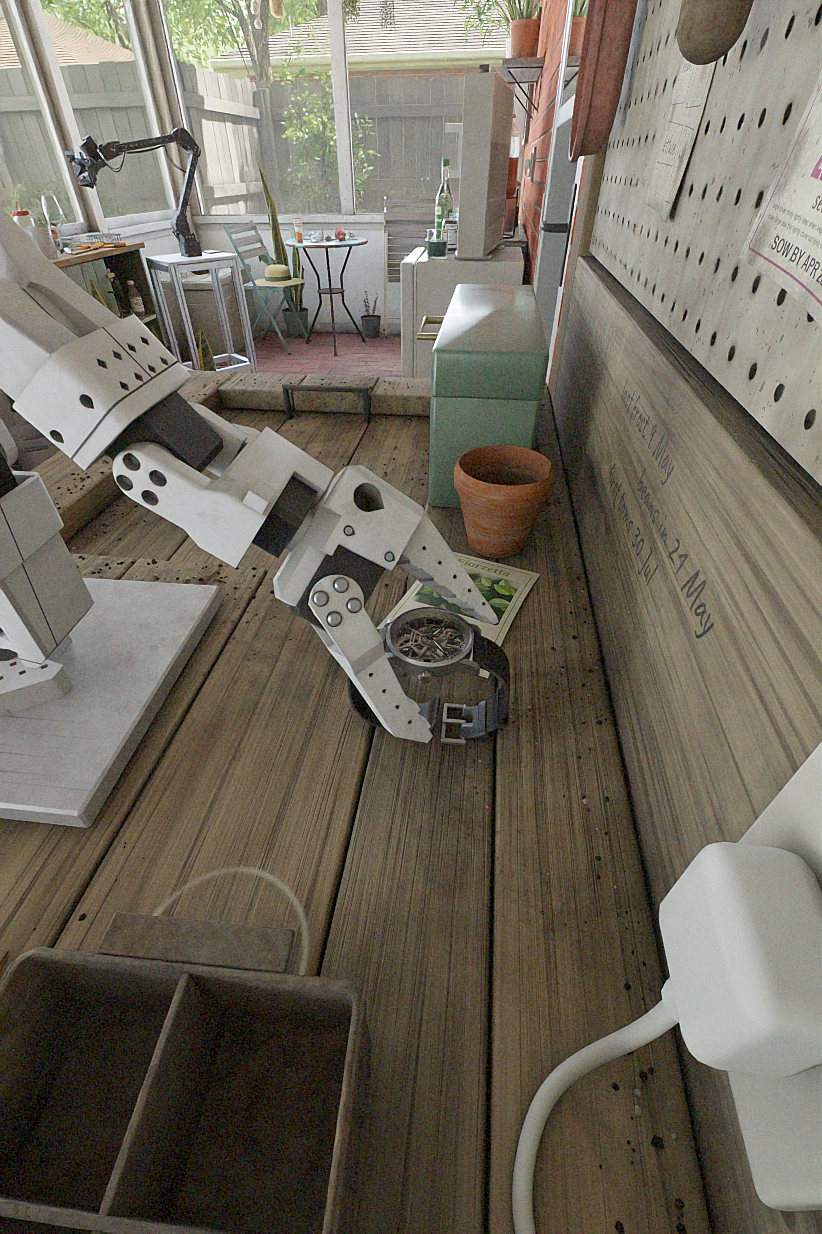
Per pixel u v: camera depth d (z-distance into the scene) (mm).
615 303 387
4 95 2639
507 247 2306
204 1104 174
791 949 99
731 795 170
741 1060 106
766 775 152
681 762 209
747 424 203
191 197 4145
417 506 232
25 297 173
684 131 294
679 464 237
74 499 501
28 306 172
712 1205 159
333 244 3595
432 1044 188
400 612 365
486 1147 178
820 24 173
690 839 196
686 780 203
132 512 540
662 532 251
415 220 4018
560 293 1117
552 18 2018
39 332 169
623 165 443
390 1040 188
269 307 4583
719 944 105
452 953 209
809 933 101
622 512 321
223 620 365
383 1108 175
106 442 182
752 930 102
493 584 387
